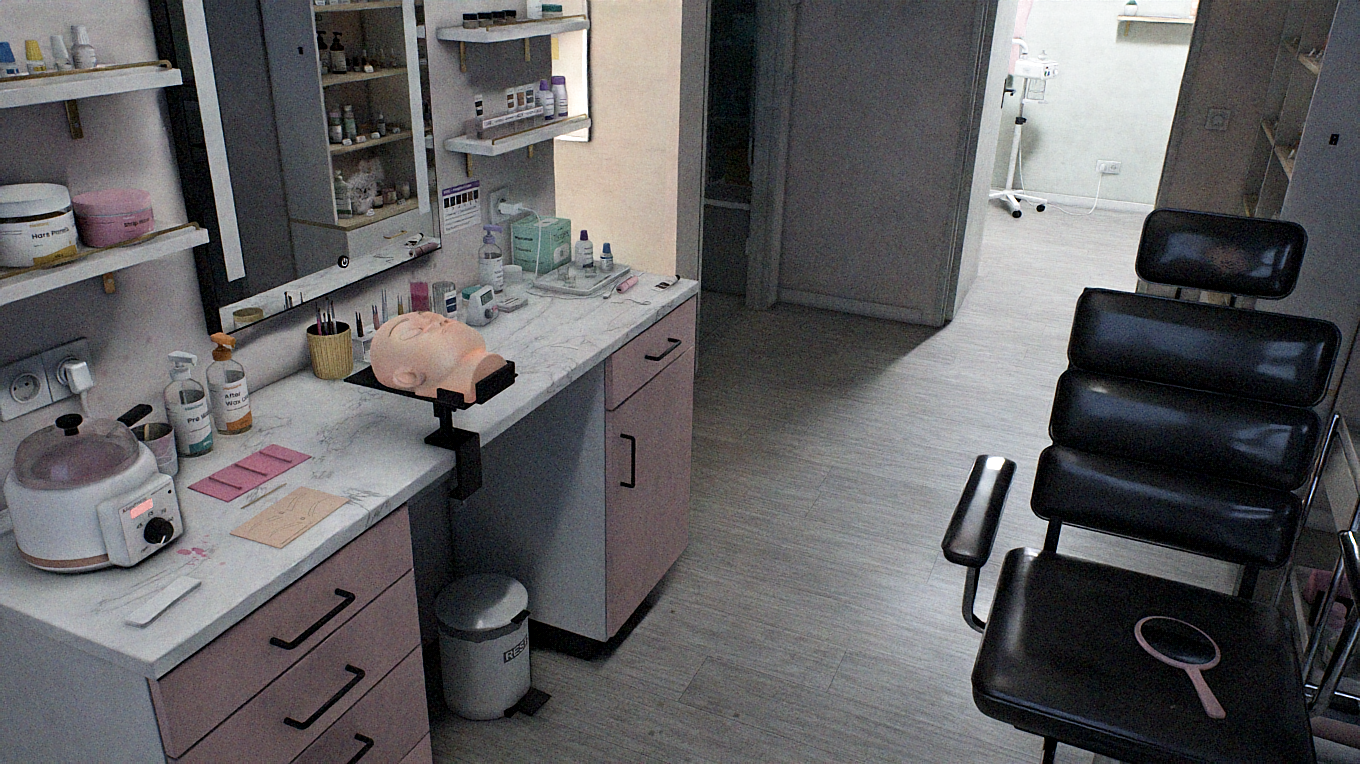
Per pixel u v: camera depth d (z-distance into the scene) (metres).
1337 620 1.987
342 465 1.654
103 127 1.533
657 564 2.712
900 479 3.508
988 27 4.431
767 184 4.812
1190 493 1.823
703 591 2.880
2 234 1.335
